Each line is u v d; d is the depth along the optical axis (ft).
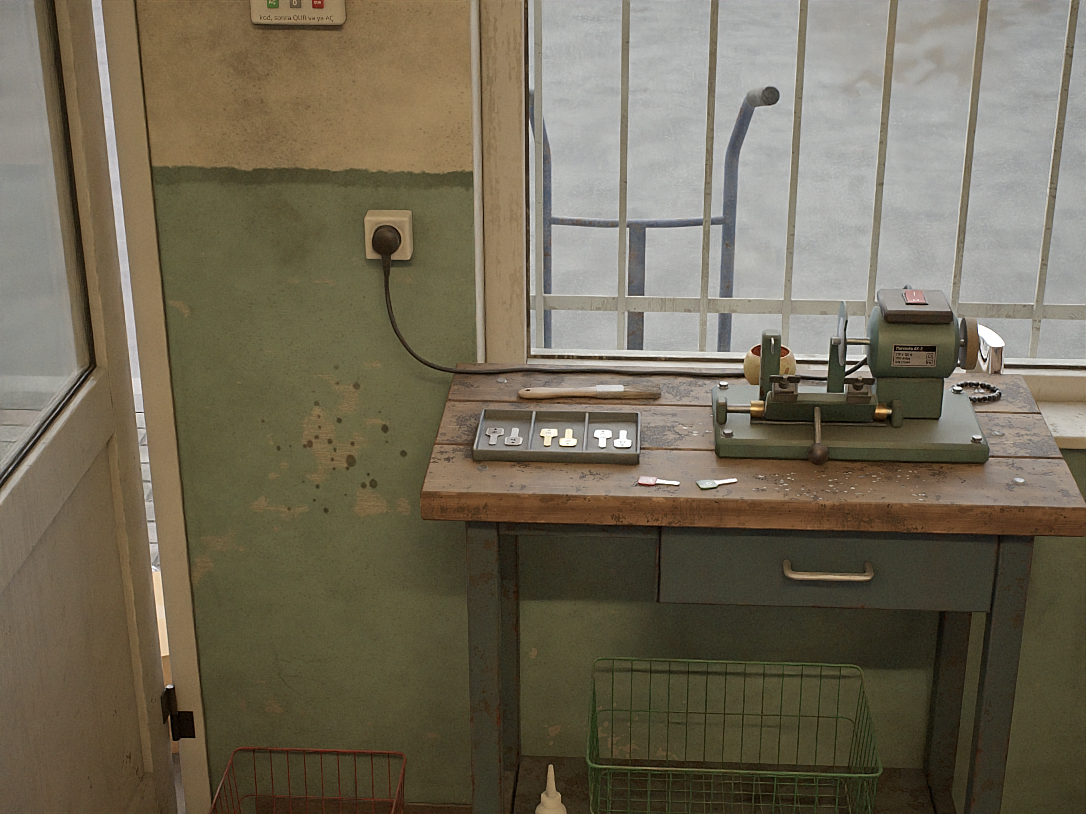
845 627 8.635
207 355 8.255
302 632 8.841
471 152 7.783
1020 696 8.733
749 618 8.648
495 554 7.117
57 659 7.453
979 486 6.907
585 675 8.840
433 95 7.683
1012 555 6.972
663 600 7.154
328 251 8.007
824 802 8.451
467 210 7.887
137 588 8.454
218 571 8.727
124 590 8.388
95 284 7.758
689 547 7.047
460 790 9.173
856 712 8.379
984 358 8.055
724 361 8.549
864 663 8.711
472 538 7.092
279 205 7.932
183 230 8.009
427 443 8.370
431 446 8.375
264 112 7.761
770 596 7.115
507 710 8.584
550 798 7.988
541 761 8.769
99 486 7.978
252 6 7.490
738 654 8.735
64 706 7.558
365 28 7.582
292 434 8.394
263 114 7.765
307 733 9.087
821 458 6.961
